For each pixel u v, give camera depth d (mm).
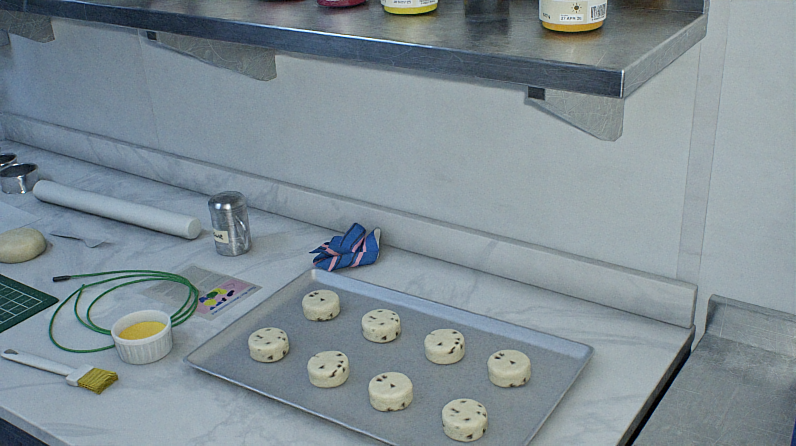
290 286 1491
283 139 1729
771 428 1131
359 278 1535
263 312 1435
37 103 2183
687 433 1130
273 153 1761
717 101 1204
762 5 1124
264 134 1754
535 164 1416
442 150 1513
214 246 1674
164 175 1953
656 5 1182
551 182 1412
